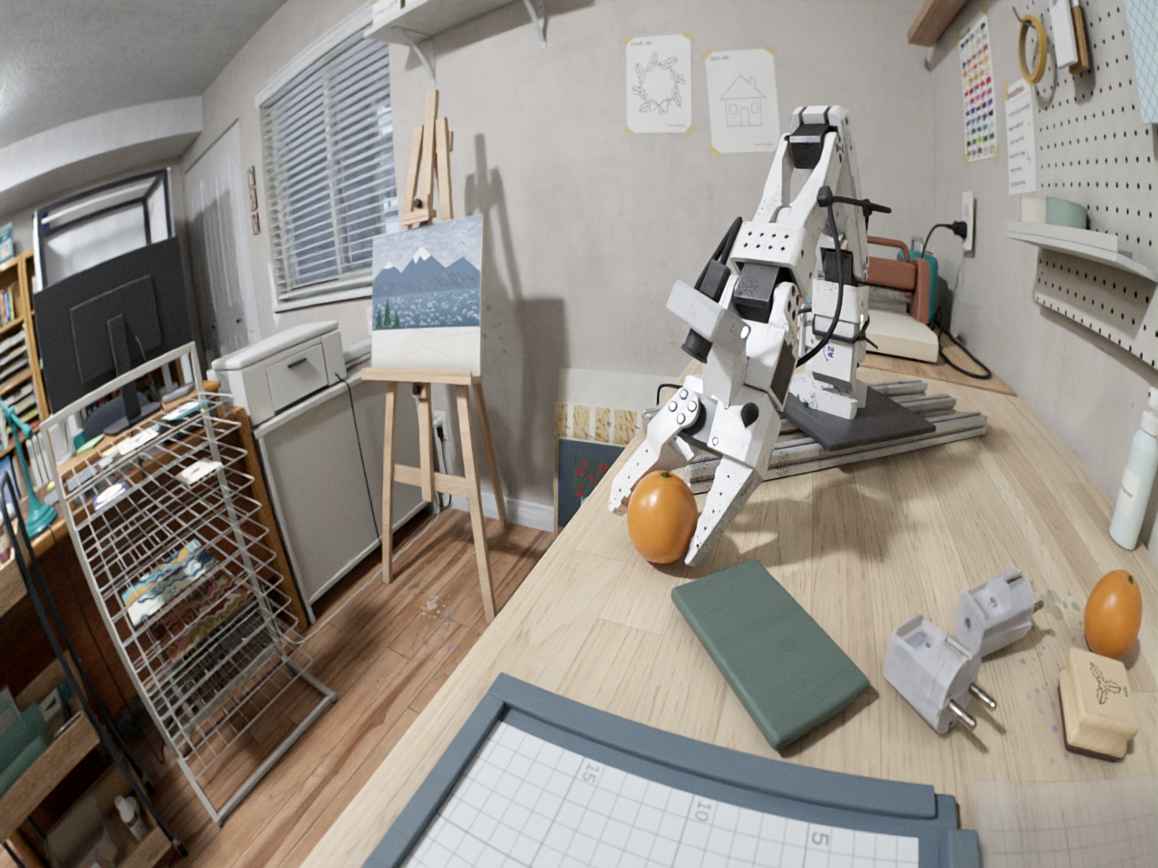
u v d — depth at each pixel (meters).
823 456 0.408
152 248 0.959
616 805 0.173
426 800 0.172
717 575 0.283
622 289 1.583
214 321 2.980
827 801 0.155
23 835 0.440
